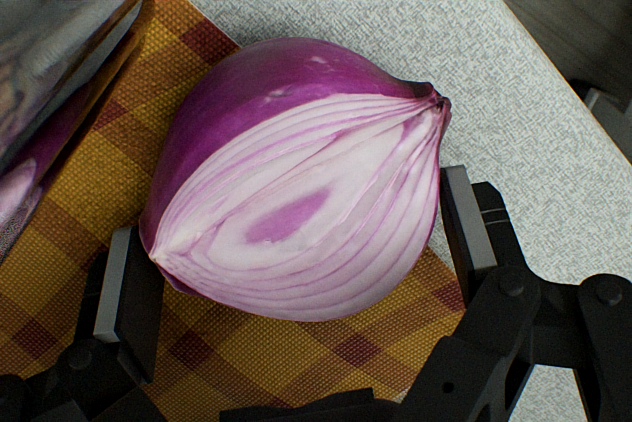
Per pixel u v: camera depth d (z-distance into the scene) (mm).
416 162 174
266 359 256
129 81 209
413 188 174
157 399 264
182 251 183
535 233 235
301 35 204
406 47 206
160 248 183
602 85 1124
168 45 204
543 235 235
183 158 160
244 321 248
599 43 1093
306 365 257
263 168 167
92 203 226
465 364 134
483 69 209
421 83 174
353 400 142
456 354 136
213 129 154
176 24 201
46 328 248
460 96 213
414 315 248
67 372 158
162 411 266
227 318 247
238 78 159
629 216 232
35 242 231
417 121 173
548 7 1068
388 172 174
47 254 233
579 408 270
